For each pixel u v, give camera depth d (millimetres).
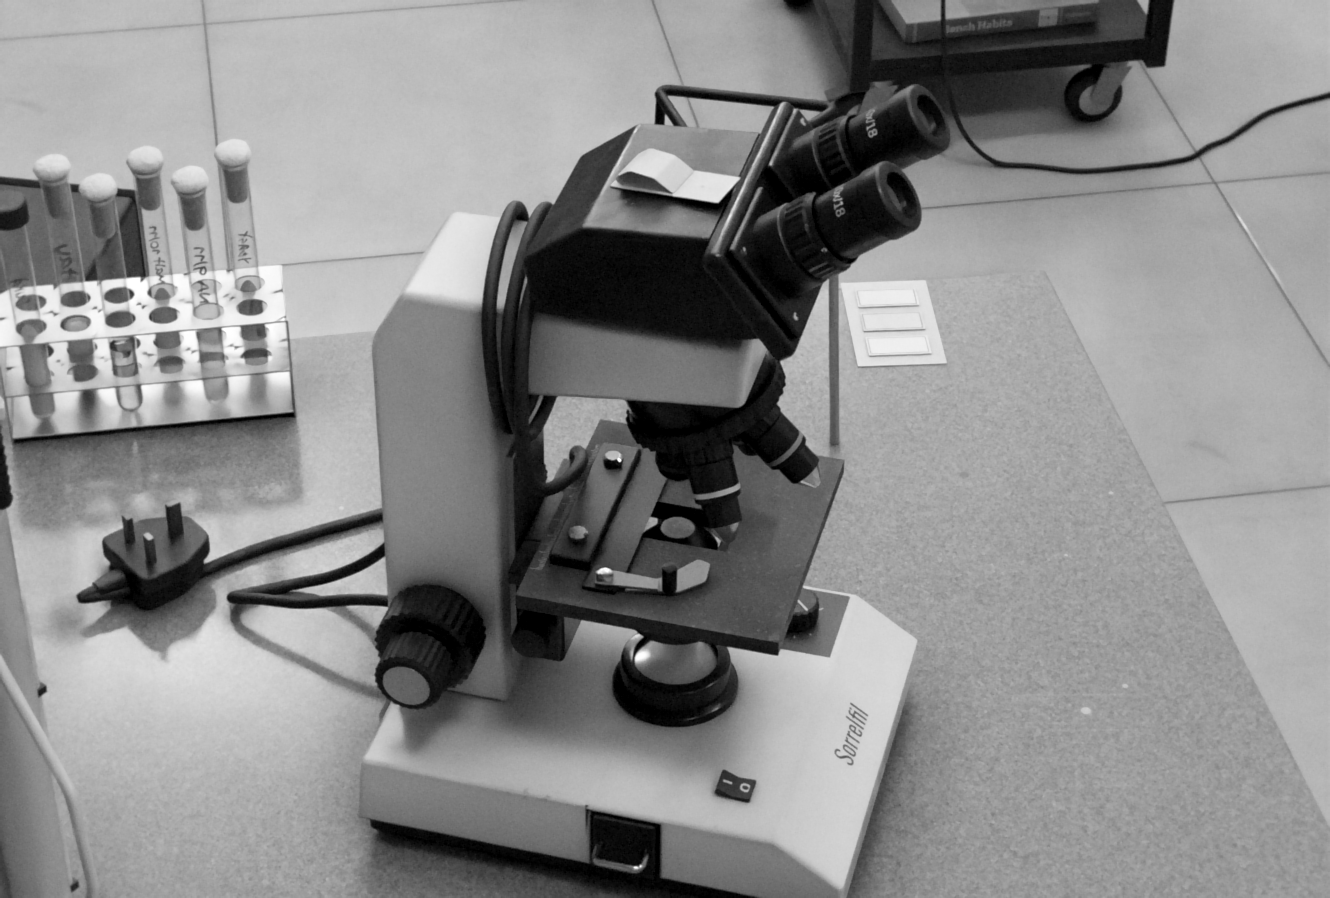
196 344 1663
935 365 1709
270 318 1624
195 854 1380
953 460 1634
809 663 1410
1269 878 1370
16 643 1185
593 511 1332
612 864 1327
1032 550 1569
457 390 1275
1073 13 3524
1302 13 3821
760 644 1271
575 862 1362
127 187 3458
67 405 1665
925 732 1452
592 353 1242
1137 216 3415
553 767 1350
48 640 1506
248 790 1416
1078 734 1451
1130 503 1603
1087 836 1393
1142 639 1510
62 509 1595
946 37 3501
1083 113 3573
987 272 3317
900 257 3342
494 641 1361
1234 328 3227
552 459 1634
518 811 1345
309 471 1624
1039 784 1422
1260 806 1410
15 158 3511
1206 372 3159
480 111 3606
